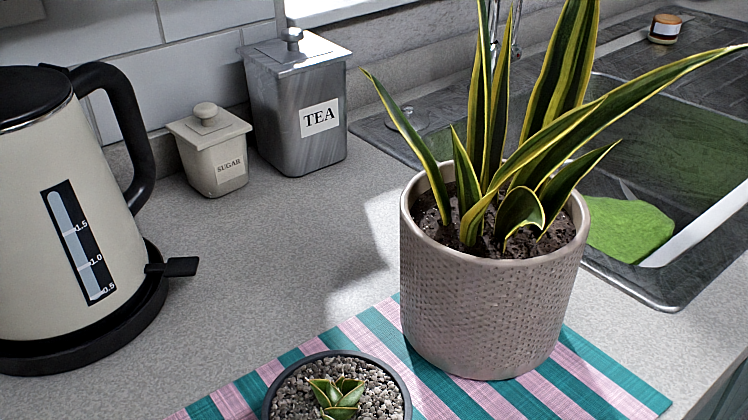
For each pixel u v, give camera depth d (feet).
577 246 1.404
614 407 1.542
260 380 1.617
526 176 1.456
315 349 1.707
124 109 1.838
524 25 3.605
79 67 1.684
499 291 1.397
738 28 4.030
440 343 1.571
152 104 2.336
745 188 2.625
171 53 2.293
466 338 1.511
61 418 1.527
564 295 1.507
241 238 2.141
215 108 2.235
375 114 2.930
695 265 1.999
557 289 1.449
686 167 3.169
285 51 2.321
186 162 2.314
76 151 1.501
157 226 2.202
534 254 1.463
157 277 1.876
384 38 2.998
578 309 1.842
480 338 1.498
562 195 1.446
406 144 2.691
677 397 1.574
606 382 1.608
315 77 2.271
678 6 4.380
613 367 1.649
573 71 1.392
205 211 2.280
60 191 1.473
